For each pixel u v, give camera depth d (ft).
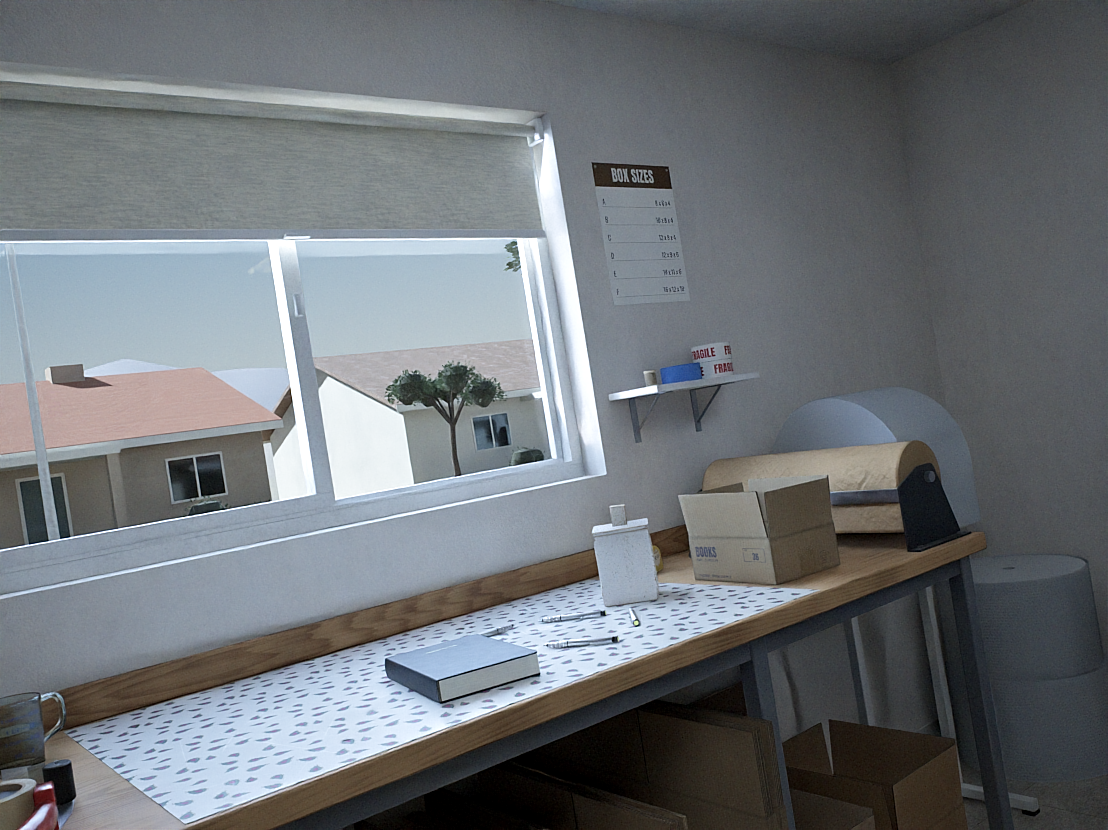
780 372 10.046
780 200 10.346
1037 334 10.910
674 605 6.430
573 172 8.621
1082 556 10.810
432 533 7.377
